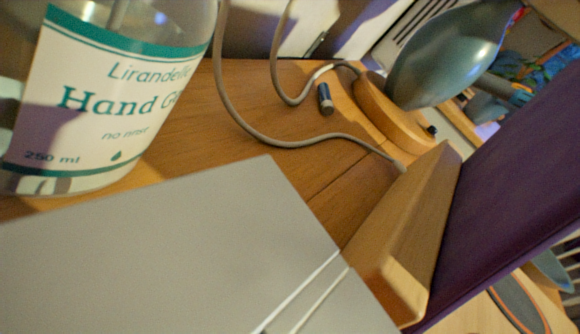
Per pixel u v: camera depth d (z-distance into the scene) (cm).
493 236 14.7
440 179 26.9
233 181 7.8
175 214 6.3
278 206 8.3
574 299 193.0
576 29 45.9
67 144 11.6
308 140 29.7
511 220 14.4
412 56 43.4
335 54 57.6
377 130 44.7
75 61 9.4
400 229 17.6
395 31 66.1
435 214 21.7
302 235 8.2
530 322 30.6
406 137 44.5
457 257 16.3
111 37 9.2
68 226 5.1
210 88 25.8
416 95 44.9
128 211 5.8
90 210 5.4
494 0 40.6
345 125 38.7
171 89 12.3
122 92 10.8
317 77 42.6
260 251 7.0
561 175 13.9
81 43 9.1
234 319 5.8
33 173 12.2
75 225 5.2
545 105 25.4
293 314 6.6
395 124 43.7
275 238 7.5
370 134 42.1
